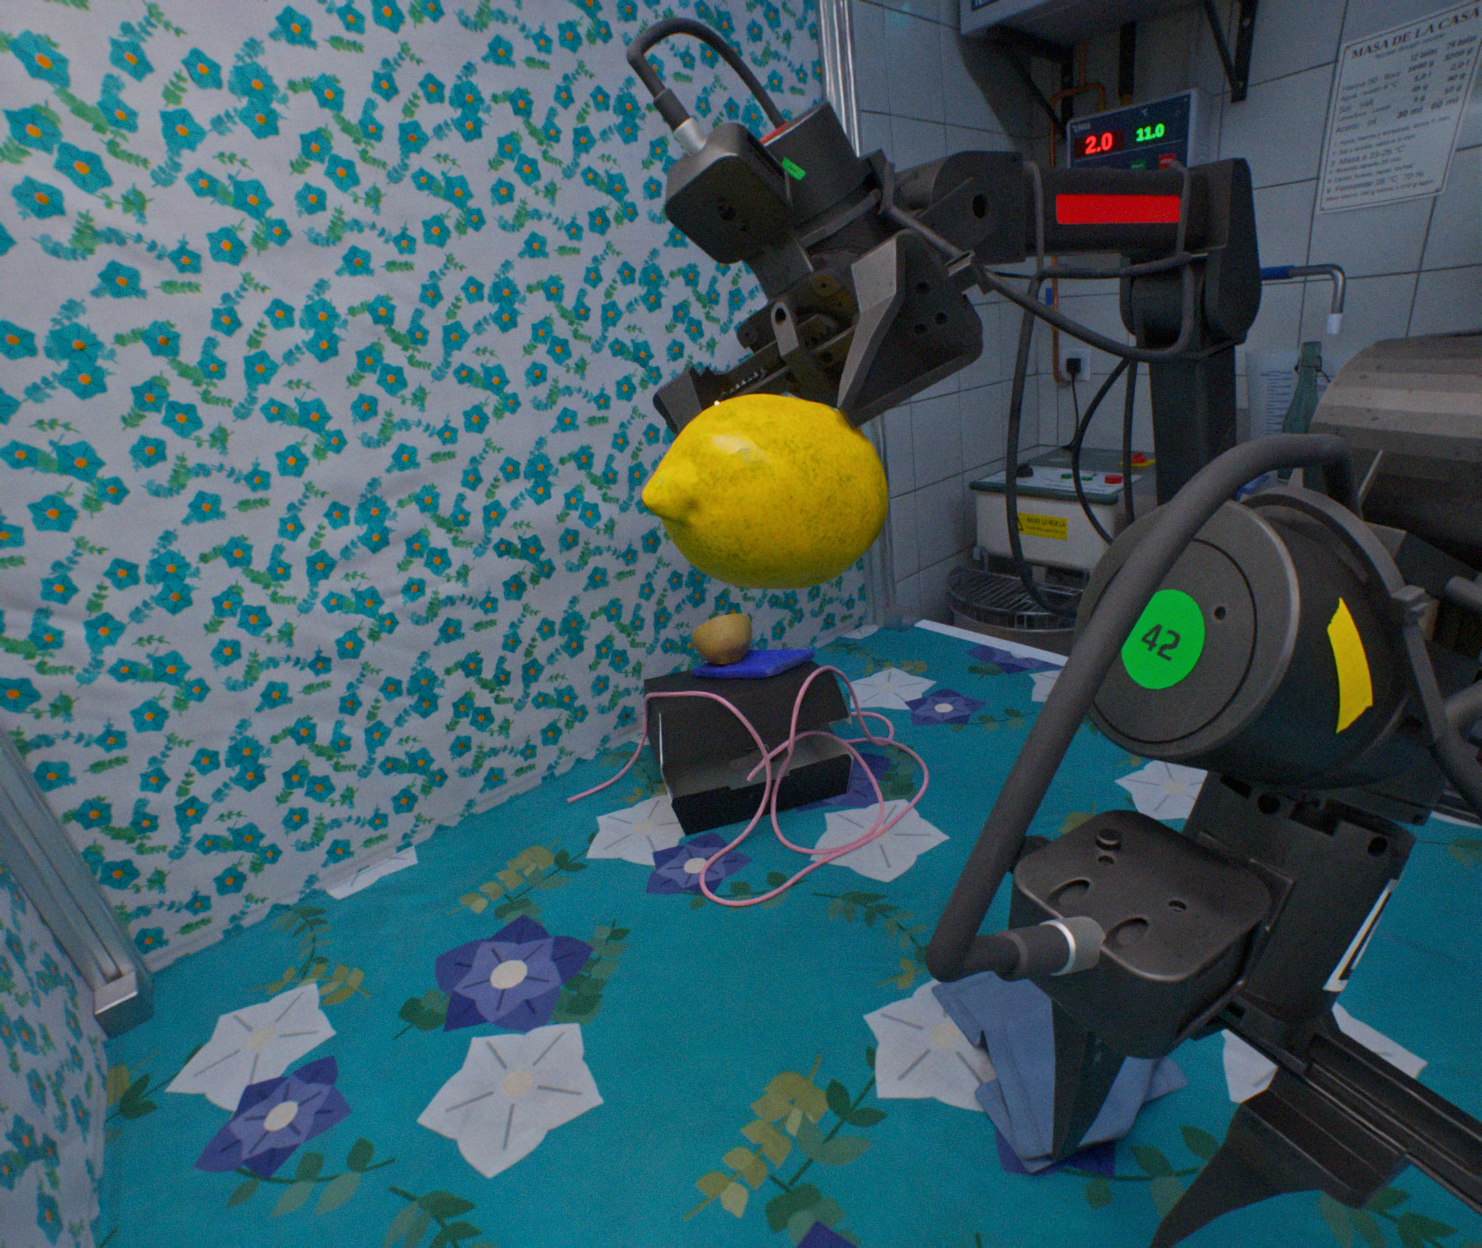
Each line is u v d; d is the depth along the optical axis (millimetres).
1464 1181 171
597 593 770
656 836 673
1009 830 124
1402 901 490
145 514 503
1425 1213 328
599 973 530
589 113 645
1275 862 195
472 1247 361
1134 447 1994
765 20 737
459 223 598
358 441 589
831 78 795
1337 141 1450
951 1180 369
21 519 461
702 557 274
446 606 669
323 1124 432
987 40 1549
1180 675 167
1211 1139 368
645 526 790
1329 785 184
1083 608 198
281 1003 525
